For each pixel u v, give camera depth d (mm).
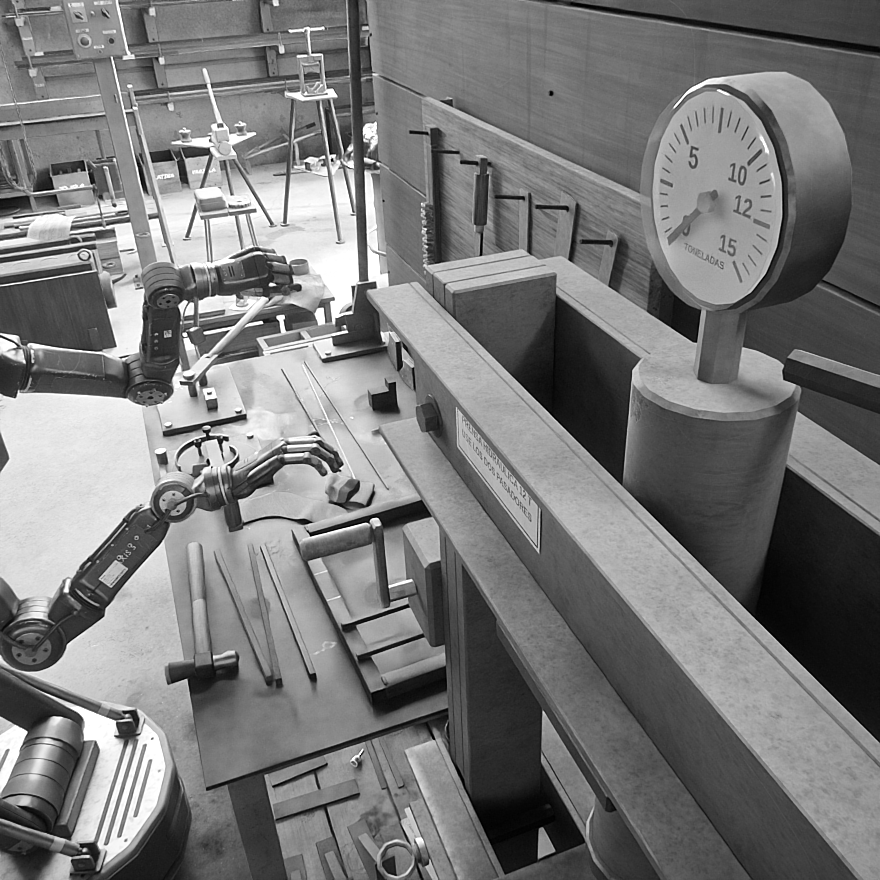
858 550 437
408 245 2018
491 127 1321
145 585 2756
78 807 1768
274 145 7305
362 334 2229
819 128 346
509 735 952
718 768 420
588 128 1145
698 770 439
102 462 3398
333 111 5505
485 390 563
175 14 6579
